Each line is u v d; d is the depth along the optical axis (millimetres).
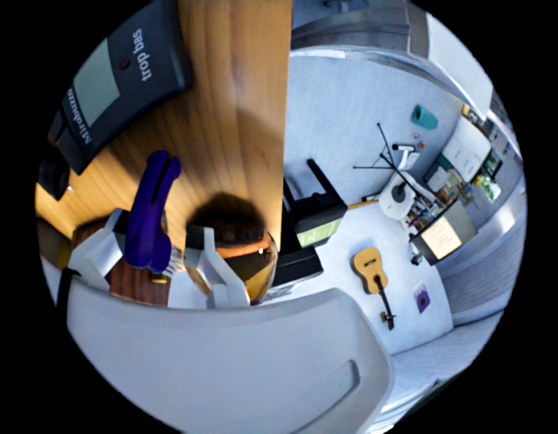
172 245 55
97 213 59
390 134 1016
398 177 1327
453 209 494
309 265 357
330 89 640
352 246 1545
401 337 824
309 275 342
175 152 64
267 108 63
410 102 730
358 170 1325
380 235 1626
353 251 1508
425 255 736
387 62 241
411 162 1452
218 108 55
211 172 83
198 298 837
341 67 523
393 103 745
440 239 610
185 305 643
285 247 396
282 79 52
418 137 1109
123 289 57
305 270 349
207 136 65
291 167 1071
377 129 948
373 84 616
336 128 880
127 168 54
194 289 835
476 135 597
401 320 957
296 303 53
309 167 1055
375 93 675
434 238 651
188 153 68
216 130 64
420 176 1986
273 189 113
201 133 62
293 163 1045
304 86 606
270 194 117
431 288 1100
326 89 637
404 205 1319
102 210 61
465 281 1022
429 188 2115
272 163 93
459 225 467
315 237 951
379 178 1569
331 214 766
